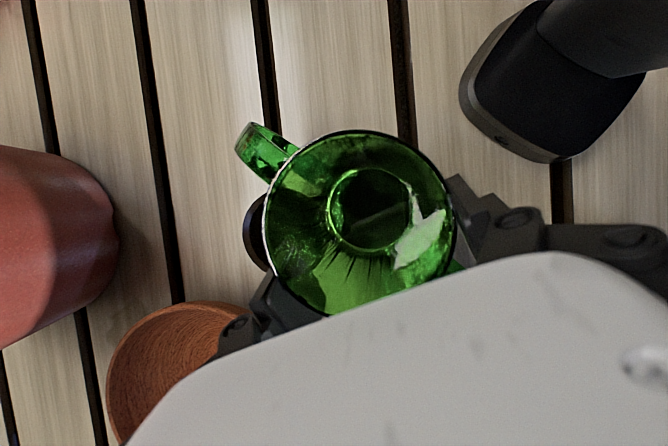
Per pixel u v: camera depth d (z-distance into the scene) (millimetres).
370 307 69
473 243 96
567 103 168
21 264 172
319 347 63
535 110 171
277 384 58
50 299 196
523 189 200
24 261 173
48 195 195
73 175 224
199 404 66
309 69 212
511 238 78
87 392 265
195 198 233
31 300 182
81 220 211
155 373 221
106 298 254
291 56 213
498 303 51
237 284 235
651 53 117
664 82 184
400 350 51
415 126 207
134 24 229
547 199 199
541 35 166
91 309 257
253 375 65
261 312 113
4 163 184
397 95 207
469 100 183
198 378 77
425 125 205
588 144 168
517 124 172
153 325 201
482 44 192
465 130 202
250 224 235
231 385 66
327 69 210
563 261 54
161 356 221
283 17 211
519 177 200
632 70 141
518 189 201
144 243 244
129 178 240
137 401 212
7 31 243
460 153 204
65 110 243
